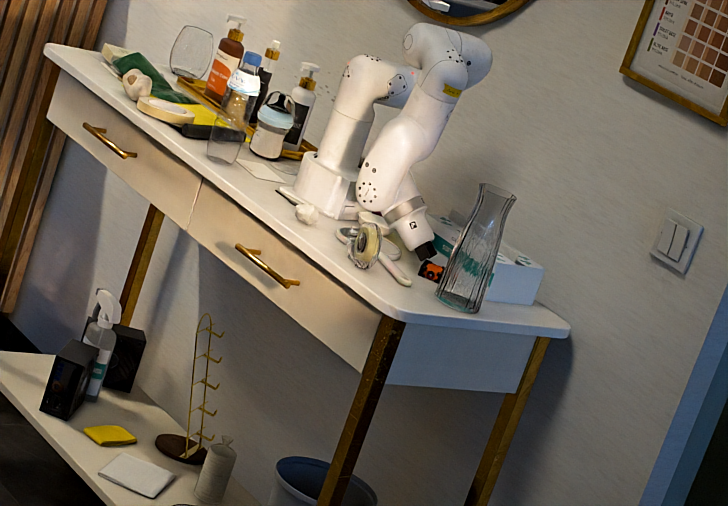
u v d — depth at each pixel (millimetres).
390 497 3806
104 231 4662
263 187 3606
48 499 4234
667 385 3303
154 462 4041
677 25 3350
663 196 3348
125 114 3823
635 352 3364
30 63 4647
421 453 3750
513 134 3639
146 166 3808
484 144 3696
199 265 4357
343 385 3944
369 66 3557
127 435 4091
